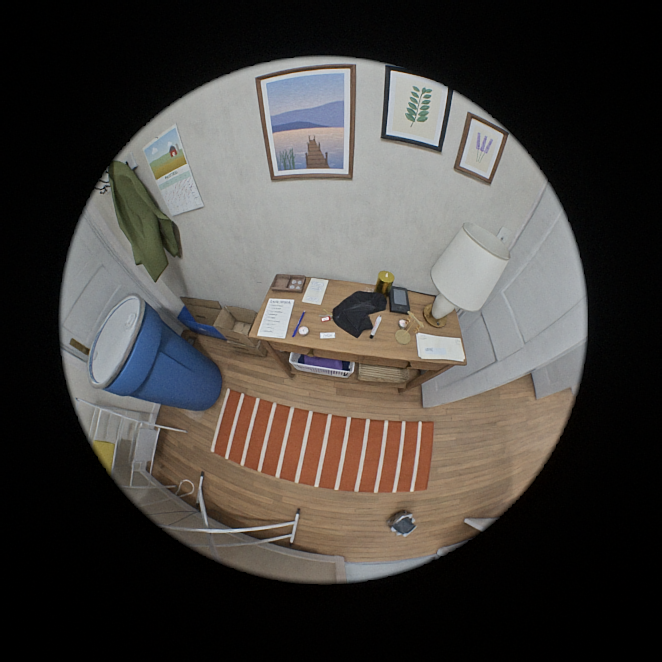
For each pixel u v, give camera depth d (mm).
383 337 712
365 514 782
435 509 709
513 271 468
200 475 903
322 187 530
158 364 684
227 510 758
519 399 1070
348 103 258
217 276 1066
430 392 1144
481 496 654
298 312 792
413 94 186
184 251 885
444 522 610
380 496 860
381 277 725
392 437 1115
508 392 1144
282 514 792
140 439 669
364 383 1212
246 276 1027
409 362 730
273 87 214
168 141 305
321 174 479
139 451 624
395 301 766
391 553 524
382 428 1162
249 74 163
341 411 1259
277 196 579
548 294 299
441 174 381
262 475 973
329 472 997
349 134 346
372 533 672
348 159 422
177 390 851
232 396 1317
